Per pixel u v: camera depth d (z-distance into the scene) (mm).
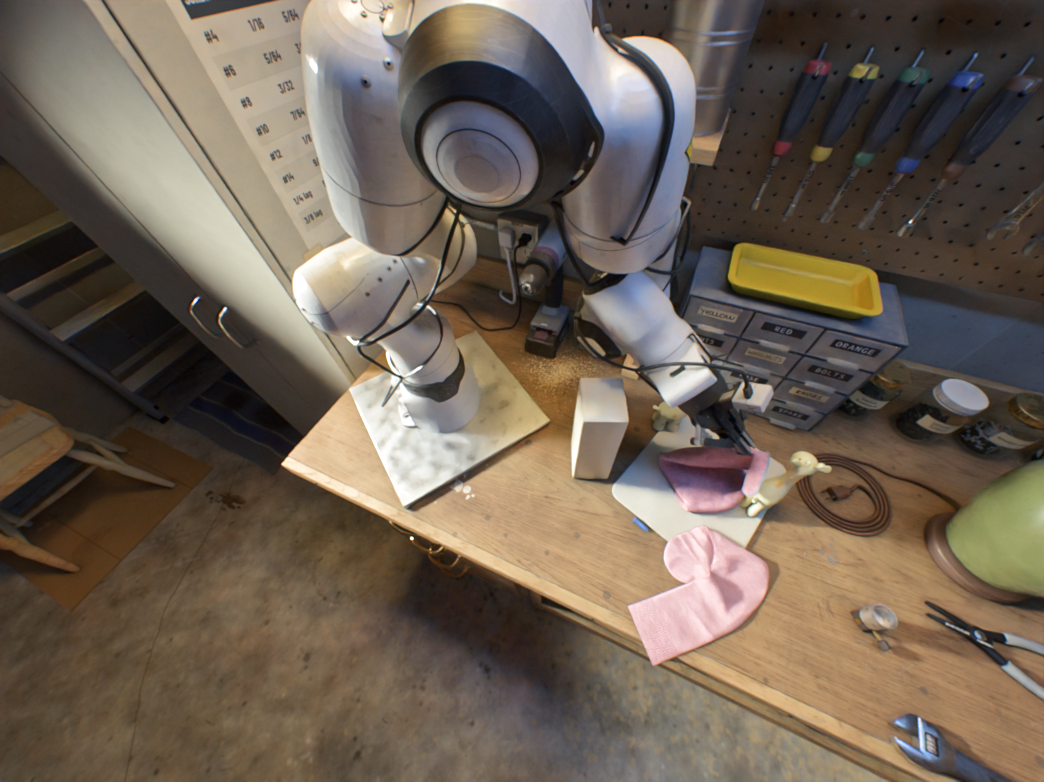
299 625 1325
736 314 602
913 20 431
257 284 690
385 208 323
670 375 471
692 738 1127
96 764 1122
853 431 732
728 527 623
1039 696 486
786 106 510
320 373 920
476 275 1004
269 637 1305
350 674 1238
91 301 1638
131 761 1124
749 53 486
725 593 558
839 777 1071
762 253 636
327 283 429
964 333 654
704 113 452
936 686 499
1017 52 404
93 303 1646
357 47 227
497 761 1106
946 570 575
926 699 491
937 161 491
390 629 1311
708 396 501
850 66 460
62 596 1394
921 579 575
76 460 1740
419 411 698
